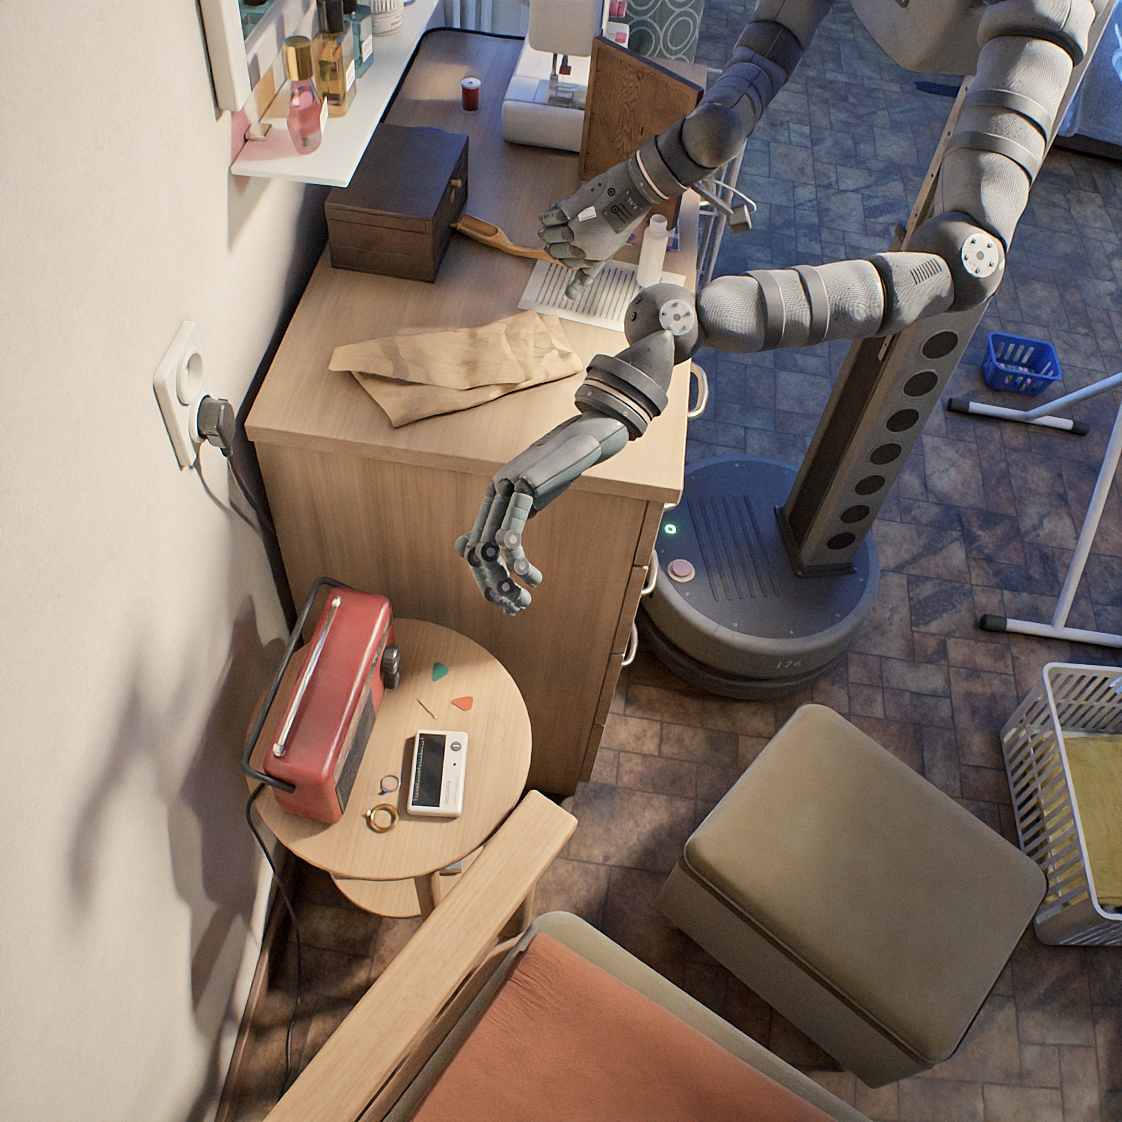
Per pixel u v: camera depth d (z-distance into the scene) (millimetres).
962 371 2399
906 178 2911
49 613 693
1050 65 733
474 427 1011
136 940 937
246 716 1213
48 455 660
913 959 1181
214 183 862
